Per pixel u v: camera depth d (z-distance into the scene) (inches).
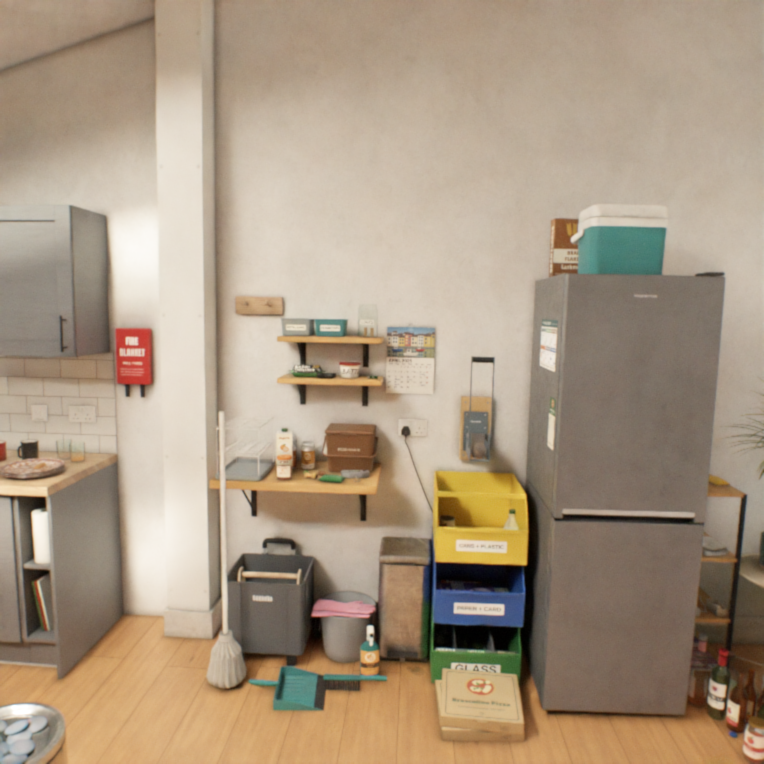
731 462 116.84
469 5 109.85
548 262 114.48
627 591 94.07
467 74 111.33
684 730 94.57
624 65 109.48
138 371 120.08
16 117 117.20
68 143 117.20
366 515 122.48
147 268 119.19
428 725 95.44
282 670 107.68
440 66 111.44
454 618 104.45
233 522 124.36
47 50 114.05
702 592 115.14
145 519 125.46
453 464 120.17
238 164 115.76
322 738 92.01
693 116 109.79
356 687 103.91
